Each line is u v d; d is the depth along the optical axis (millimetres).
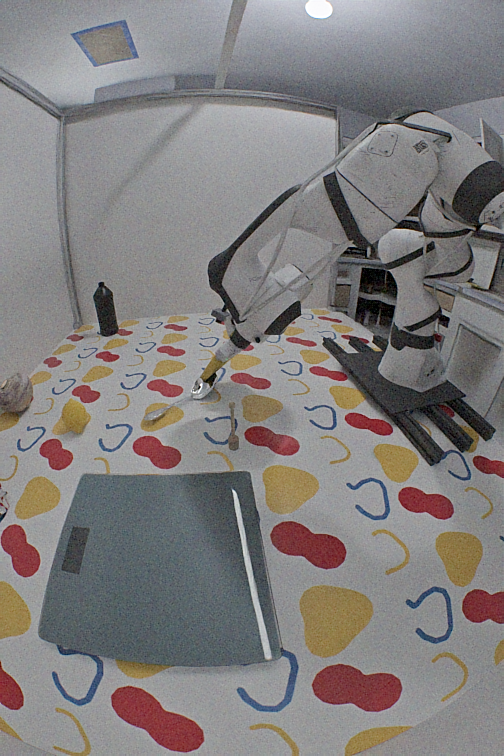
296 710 113
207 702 126
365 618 212
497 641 103
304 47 804
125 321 1171
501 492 329
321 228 304
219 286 451
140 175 889
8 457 421
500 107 587
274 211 337
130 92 1163
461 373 1513
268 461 471
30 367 744
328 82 1210
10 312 628
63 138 699
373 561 285
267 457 480
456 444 458
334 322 1144
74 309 1095
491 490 341
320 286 1275
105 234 985
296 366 787
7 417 536
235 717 108
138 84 1136
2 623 140
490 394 1210
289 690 140
